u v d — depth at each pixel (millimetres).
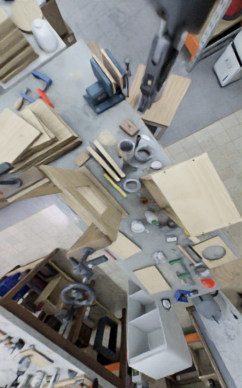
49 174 317
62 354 983
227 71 1035
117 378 1213
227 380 1193
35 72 508
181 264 736
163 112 707
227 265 747
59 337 1072
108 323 1740
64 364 990
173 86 674
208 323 1436
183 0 112
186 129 1270
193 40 941
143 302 1485
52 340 1023
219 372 1242
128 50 1120
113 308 1954
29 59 537
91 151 528
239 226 1527
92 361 1145
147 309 1445
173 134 1286
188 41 972
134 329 1183
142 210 669
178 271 765
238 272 758
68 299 246
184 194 318
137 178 625
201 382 1671
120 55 1131
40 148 489
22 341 921
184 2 113
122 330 1653
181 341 983
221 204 322
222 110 1217
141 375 1754
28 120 435
